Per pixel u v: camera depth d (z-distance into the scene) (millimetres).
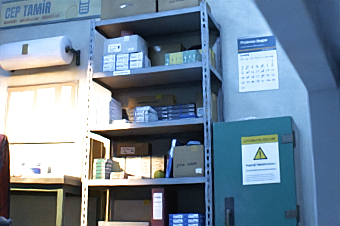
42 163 3341
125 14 3370
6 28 4185
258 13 3419
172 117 3195
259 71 3249
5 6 4288
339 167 456
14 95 3874
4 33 4182
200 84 3348
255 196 2522
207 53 2998
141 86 3498
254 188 2542
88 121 3104
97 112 3158
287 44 370
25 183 2915
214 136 2741
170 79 3336
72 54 3771
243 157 2633
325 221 441
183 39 3551
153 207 2753
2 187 1123
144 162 3143
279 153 2570
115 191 3274
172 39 3583
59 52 3606
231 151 2671
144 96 3332
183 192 3107
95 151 3268
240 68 3306
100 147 3347
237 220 2503
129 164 3171
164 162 3105
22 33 4109
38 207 3425
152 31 3534
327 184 454
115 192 3271
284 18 325
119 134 3352
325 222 440
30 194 3433
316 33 352
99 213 3190
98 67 3714
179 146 2859
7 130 3768
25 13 4172
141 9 3342
